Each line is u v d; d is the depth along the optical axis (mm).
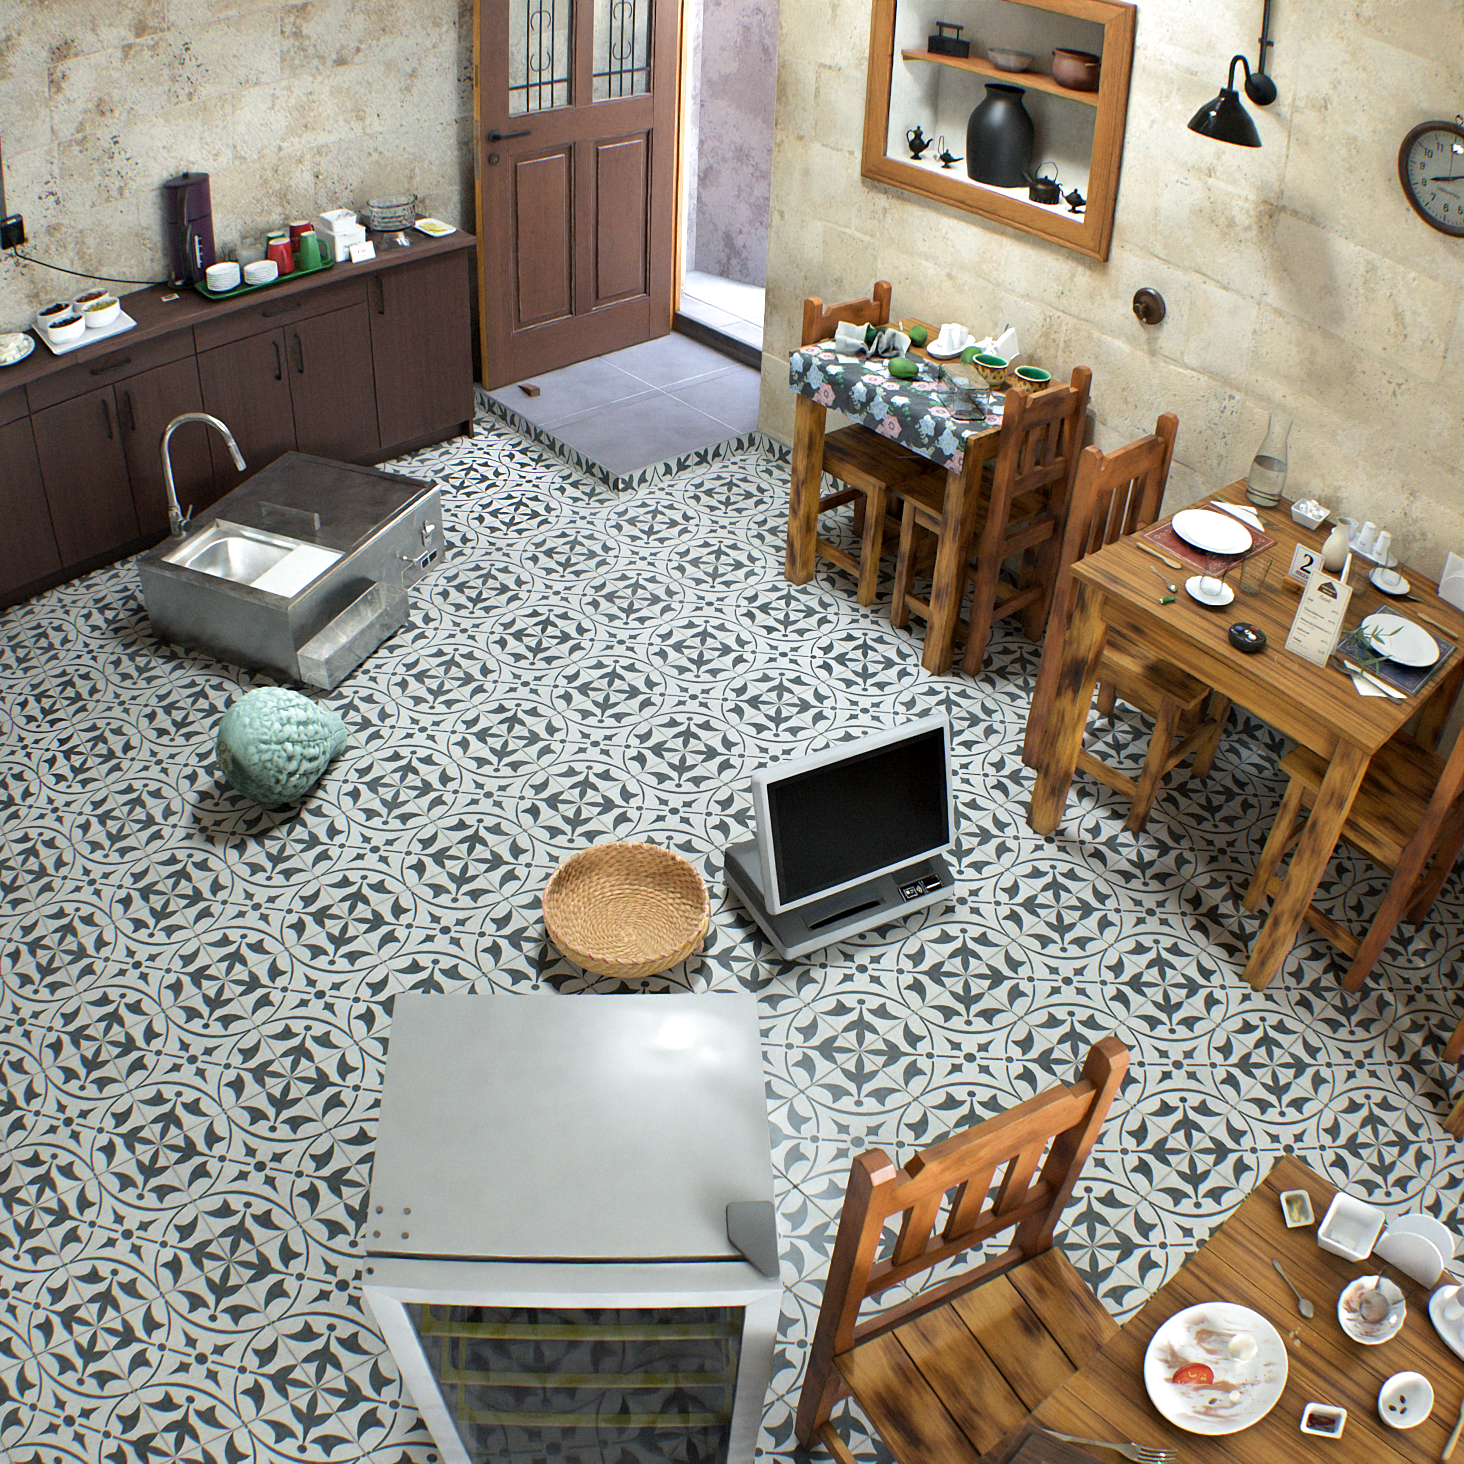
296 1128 2495
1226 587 2774
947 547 3546
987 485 3766
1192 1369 1364
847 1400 2095
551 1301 1397
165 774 3315
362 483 4010
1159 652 2774
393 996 2790
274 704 3101
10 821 3131
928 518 3689
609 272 5103
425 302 4390
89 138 3554
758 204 5552
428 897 3029
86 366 3640
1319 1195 1590
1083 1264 2318
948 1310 1790
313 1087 2580
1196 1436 1312
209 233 3919
